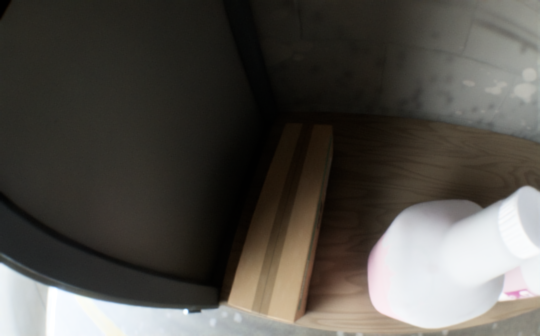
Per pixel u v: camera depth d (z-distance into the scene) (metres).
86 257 0.100
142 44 0.167
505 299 0.224
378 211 0.399
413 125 0.521
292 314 0.228
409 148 0.478
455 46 0.350
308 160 0.358
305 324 0.297
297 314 0.240
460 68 0.393
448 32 0.327
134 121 0.189
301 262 0.266
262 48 0.450
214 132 0.372
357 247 0.365
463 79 0.416
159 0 0.160
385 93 0.520
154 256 0.230
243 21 0.333
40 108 0.060
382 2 0.313
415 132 0.506
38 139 0.064
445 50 0.368
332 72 0.493
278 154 0.373
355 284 0.328
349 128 0.531
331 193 0.432
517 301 0.242
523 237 0.075
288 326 0.451
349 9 0.342
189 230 0.315
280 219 0.303
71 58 0.079
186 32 0.237
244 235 0.396
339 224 0.393
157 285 0.190
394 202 0.406
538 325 0.288
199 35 0.268
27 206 0.053
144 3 0.140
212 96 0.347
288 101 0.599
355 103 0.570
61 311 0.361
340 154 0.486
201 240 0.349
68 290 0.085
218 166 0.398
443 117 0.542
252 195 0.446
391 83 0.489
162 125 0.239
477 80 0.403
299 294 0.243
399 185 0.426
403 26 0.350
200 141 0.333
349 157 0.479
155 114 0.223
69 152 0.104
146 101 0.202
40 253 0.051
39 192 0.069
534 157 0.423
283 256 0.272
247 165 0.530
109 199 0.161
